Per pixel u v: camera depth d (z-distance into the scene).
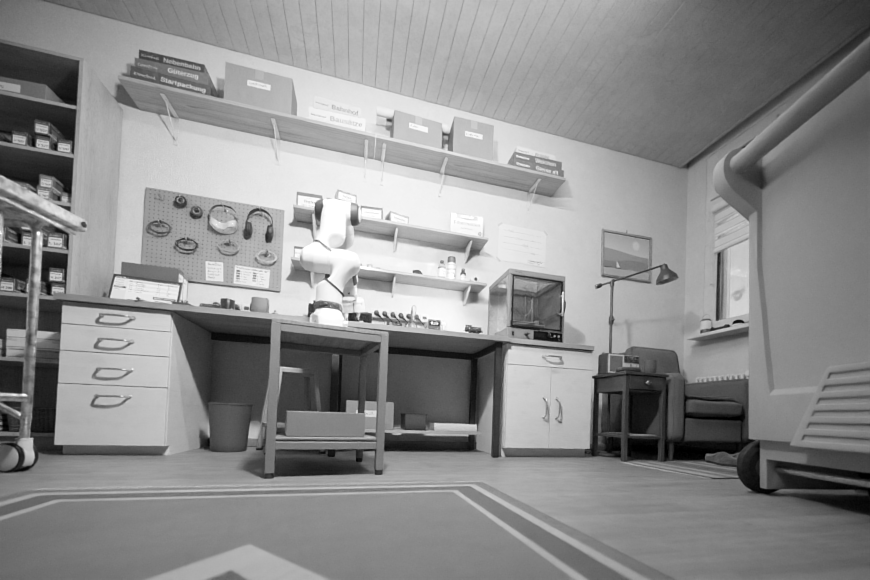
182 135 2.479
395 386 2.835
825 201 1.197
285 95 2.435
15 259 2.121
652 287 3.479
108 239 2.294
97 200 2.184
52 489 1.091
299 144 2.672
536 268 3.162
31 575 0.546
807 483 1.416
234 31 2.431
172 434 1.991
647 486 1.527
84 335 1.825
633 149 3.356
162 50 2.453
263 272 2.581
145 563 0.601
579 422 2.578
